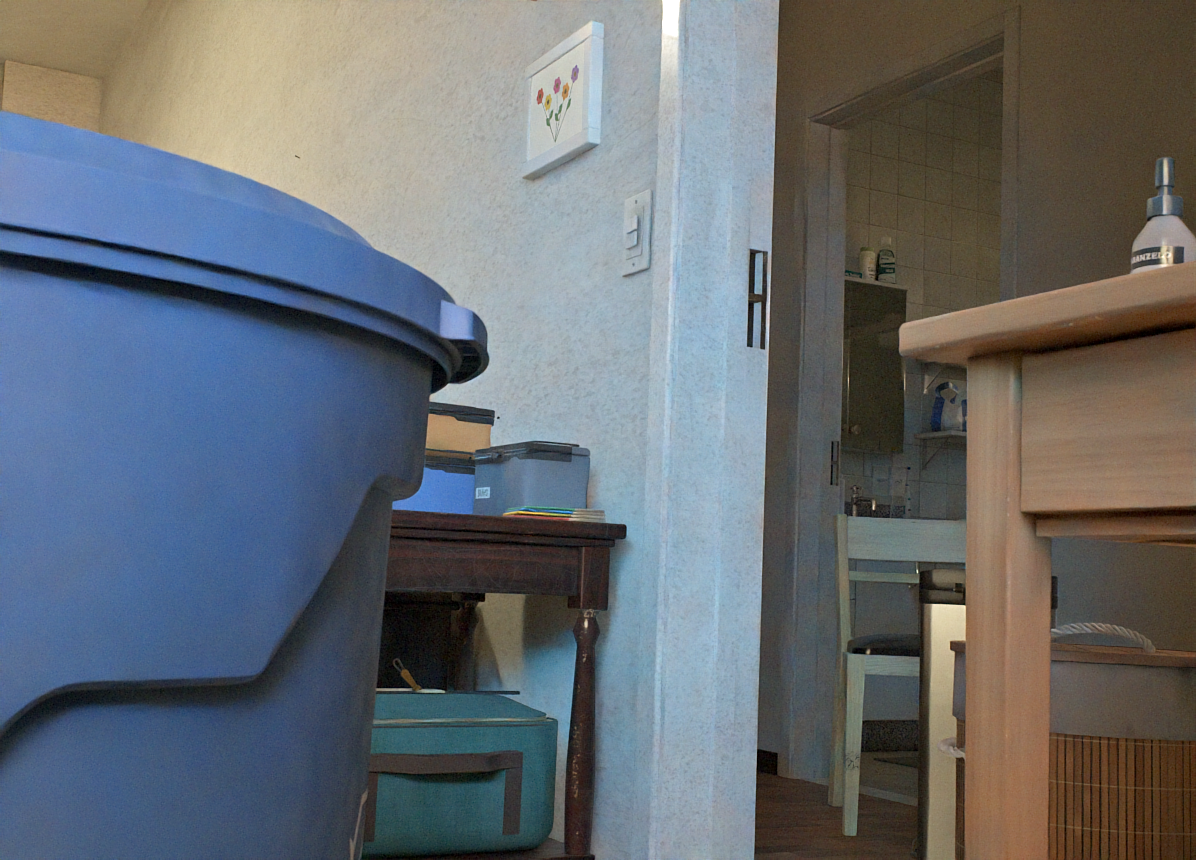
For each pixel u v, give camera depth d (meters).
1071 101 3.778
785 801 4.082
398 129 3.246
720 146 2.135
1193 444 0.744
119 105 6.801
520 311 2.575
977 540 0.870
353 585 0.692
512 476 2.148
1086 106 3.730
